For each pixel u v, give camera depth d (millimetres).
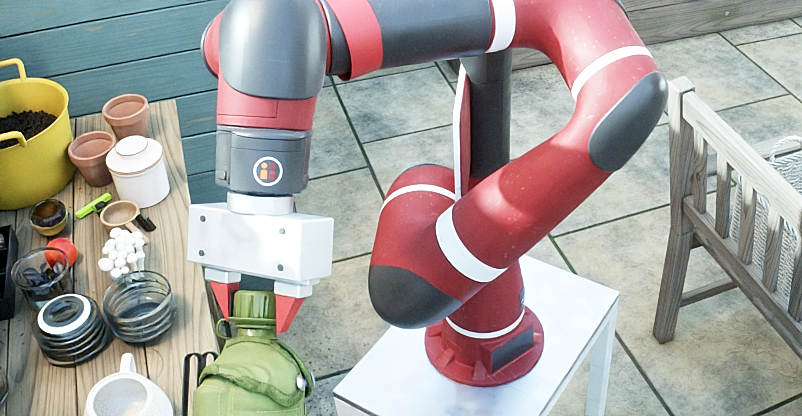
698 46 4075
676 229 2273
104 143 1572
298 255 675
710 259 2844
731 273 2166
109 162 1476
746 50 4086
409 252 1073
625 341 2510
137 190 1490
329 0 866
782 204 1729
